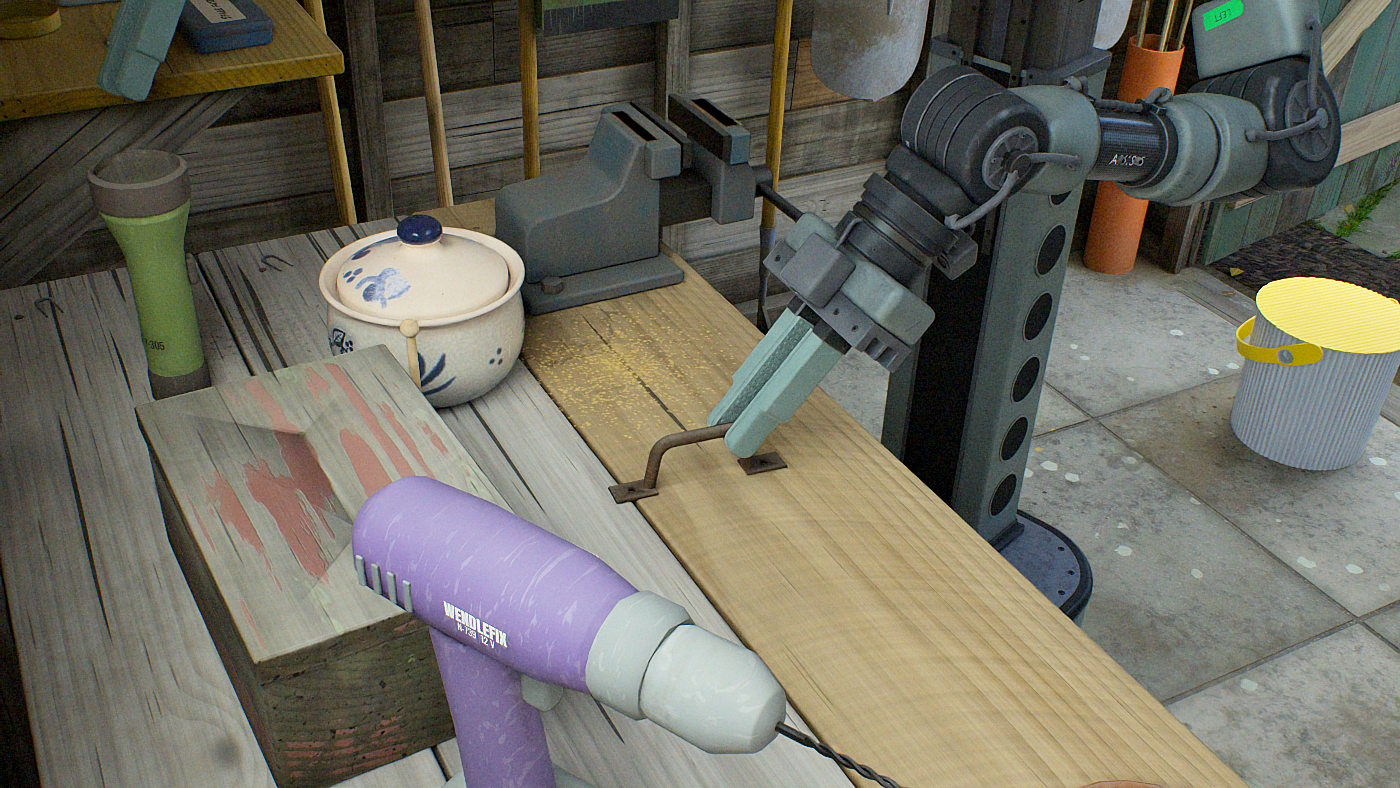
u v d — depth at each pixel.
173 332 0.963
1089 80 1.492
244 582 0.693
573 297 1.126
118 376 1.028
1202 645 2.076
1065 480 2.410
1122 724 0.771
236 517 0.736
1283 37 1.031
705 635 0.533
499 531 0.567
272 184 2.216
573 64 2.361
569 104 2.391
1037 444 2.498
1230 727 1.939
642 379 1.048
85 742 0.736
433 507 0.580
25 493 0.910
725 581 0.860
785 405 0.915
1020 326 1.615
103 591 0.834
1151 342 2.812
